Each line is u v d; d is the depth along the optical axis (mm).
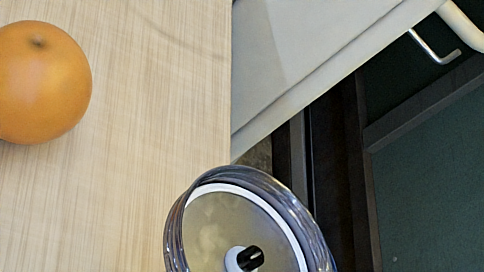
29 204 483
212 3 674
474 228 1289
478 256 1263
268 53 872
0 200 473
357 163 1549
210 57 641
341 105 1711
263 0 839
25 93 448
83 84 471
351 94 1640
